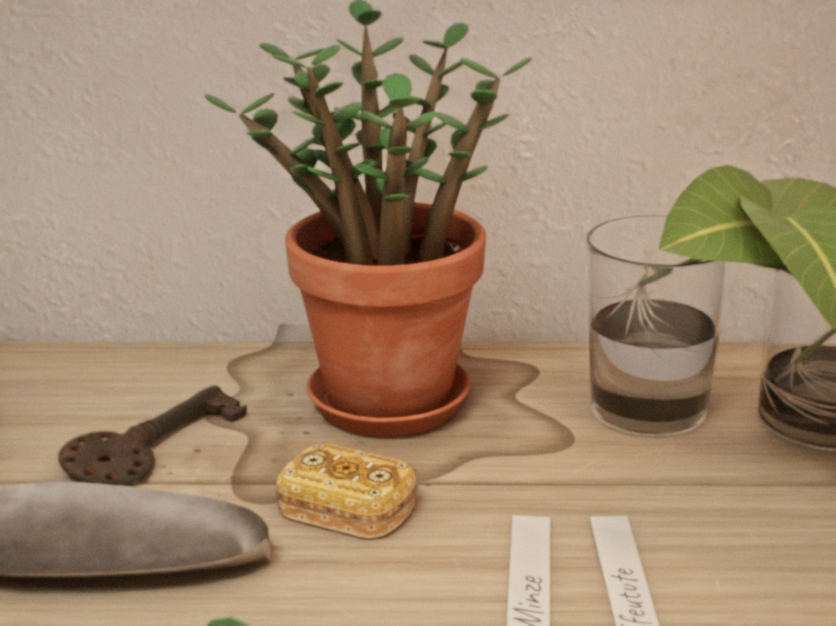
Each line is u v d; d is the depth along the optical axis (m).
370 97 0.684
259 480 0.654
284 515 0.620
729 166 0.581
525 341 0.821
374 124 0.688
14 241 0.801
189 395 0.735
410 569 0.583
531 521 0.615
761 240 0.563
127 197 0.789
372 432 0.686
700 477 0.652
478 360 0.773
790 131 0.768
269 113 0.673
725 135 0.769
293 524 0.617
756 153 0.773
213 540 0.595
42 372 0.762
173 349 0.789
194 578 0.578
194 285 0.810
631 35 0.748
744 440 0.686
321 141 0.653
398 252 0.662
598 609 0.556
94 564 0.580
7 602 0.563
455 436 0.691
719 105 0.763
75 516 0.607
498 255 0.800
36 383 0.750
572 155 0.775
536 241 0.796
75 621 0.551
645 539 0.604
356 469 0.619
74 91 0.765
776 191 0.604
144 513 0.606
